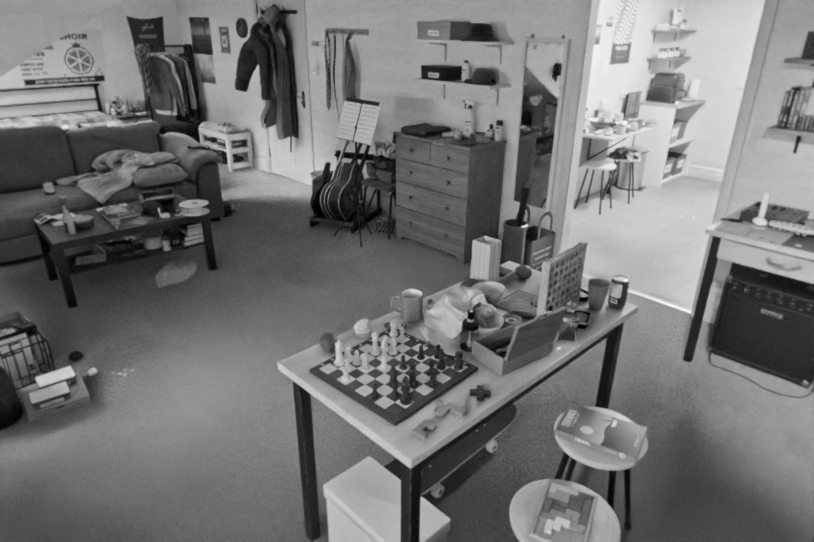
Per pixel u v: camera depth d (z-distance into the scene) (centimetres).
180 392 288.5
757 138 313.3
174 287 400.3
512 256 398.7
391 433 148.2
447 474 225.0
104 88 723.7
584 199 604.0
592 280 212.8
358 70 532.4
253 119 693.3
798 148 301.0
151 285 402.9
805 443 257.1
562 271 194.8
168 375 302.0
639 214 558.7
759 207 304.5
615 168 607.1
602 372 227.1
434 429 149.3
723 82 643.7
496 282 219.1
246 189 629.4
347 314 365.6
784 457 248.7
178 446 252.2
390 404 157.3
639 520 216.7
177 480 233.7
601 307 211.1
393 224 511.9
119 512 218.4
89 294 389.2
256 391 289.6
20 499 224.0
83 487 229.9
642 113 641.4
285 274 422.1
